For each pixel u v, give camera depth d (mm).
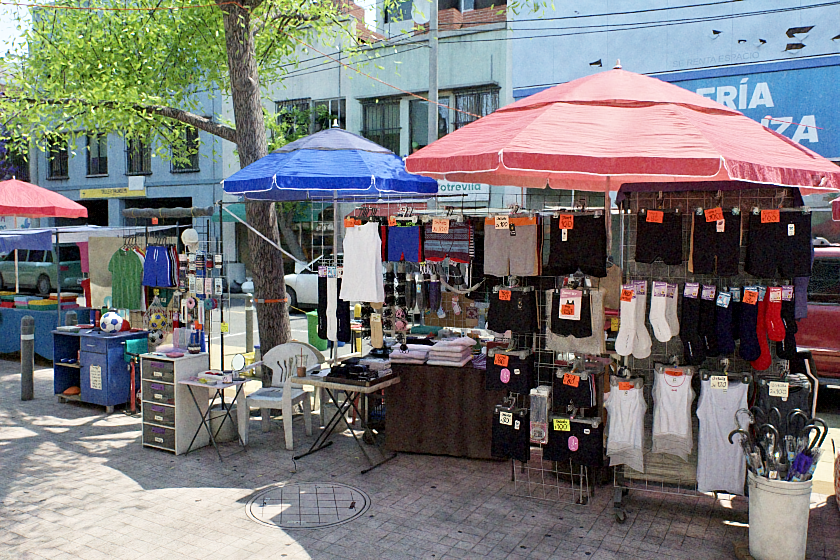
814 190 4635
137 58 7850
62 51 7976
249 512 4428
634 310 4263
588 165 3703
